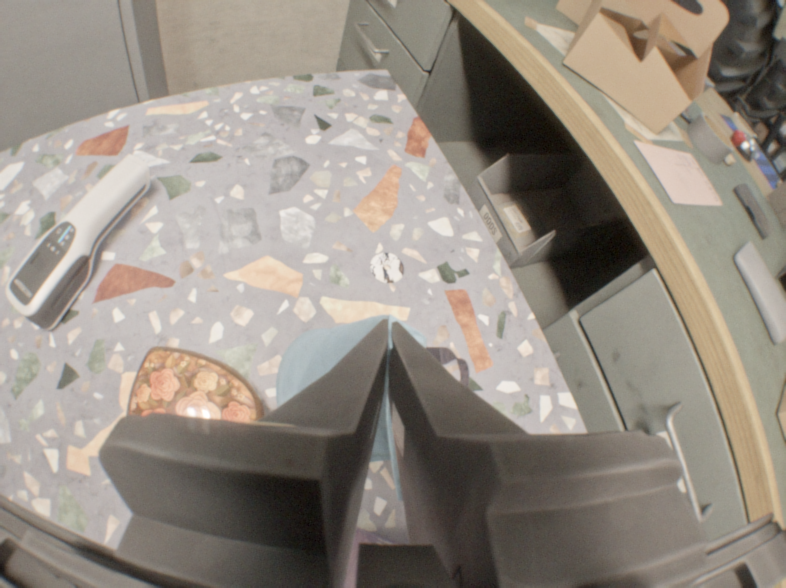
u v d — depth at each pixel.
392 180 0.513
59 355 0.312
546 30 0.546
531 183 0.928
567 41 0.549
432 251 0.477
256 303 0.396
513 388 0.422
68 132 0.429
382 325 0.108
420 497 0.069
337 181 0.491
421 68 0.758
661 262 0.387
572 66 0.472
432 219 0.499
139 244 0.390
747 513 0.285
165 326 0.360
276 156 0.488
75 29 0.431
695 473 0.362
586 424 0.558
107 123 0.452
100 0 0.413
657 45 0.481
